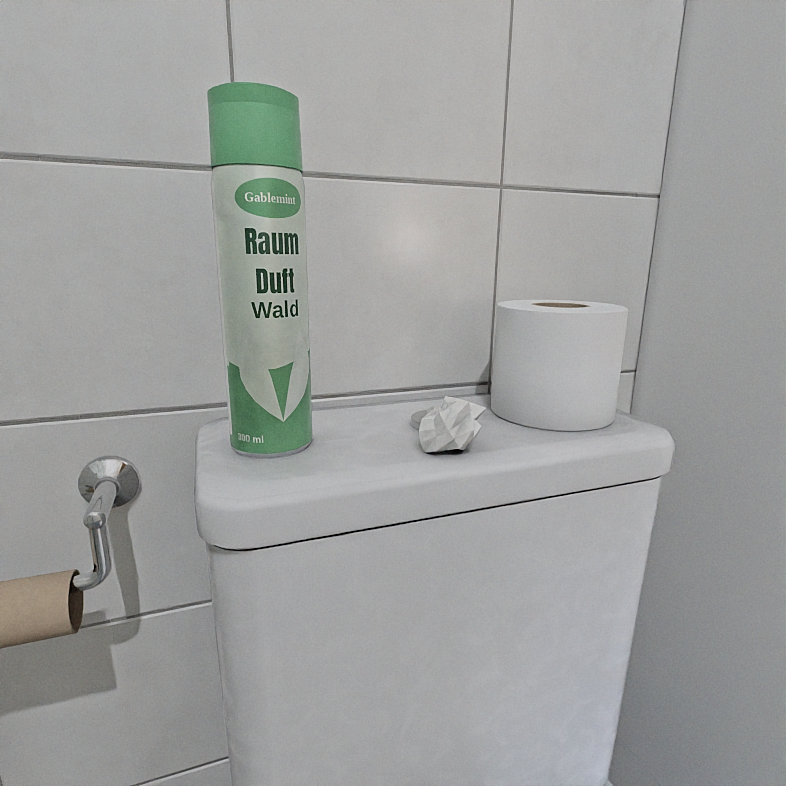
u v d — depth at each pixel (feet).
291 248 1.083
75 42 1.204
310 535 1.045
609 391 1.378
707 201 1.698
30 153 1.226
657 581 2.020
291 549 1.052
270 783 1.192
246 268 1.056
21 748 1.572
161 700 1.693
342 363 1.621
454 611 1.248
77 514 1.462
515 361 1.391
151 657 1.644
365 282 1.583
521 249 1.739
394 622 1.193
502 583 1.278
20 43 1.171
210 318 1.455
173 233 1.370
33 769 1.602
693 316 1.780
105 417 1.428
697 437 1.802
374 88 1.454
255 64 1.339
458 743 1.373
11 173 1.223
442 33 1.480
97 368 1.388
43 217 1.265
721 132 1.635
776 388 1.537
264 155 1.012
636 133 1.782
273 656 1.104
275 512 1.006
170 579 1.602
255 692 1.117
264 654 1.095
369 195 1.522
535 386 1.364
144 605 1.594
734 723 1.753
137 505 1.512
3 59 1.167
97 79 1.235
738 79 1.571
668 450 1.346
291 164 1.052
